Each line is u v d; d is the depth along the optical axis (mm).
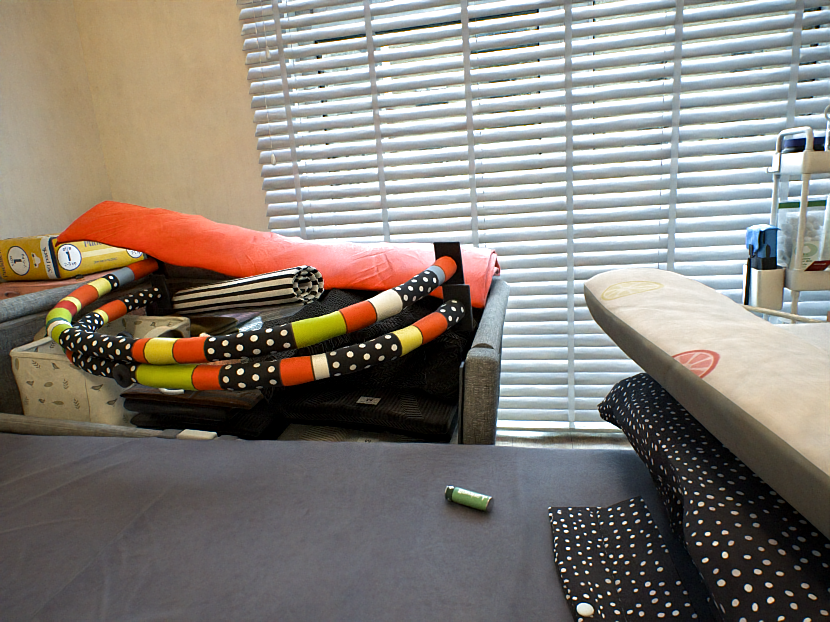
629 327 443
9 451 749
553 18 1531
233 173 1893
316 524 526
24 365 884
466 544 475
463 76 1620
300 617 410
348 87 1701
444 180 1711
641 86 1537
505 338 1795
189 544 507
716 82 1490
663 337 397
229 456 678
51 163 1759
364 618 402
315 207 1810
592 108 1574
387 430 834
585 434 1828
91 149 1921
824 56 1424
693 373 339
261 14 1682
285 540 504
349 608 411
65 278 1454
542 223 1669
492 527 496
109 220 1182
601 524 470
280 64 1704
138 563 489
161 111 1890
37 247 1429
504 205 1691
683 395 369
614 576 410
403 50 1641
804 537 284
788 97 1456
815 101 1465
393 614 403
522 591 417
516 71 1585
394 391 884
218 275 1293
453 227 1729
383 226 1766
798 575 259
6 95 1613
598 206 1623
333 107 1717
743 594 262
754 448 286
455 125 1654
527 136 1616
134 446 730
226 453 686
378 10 1617
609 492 535
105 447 736
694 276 1641
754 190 1540
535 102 1592
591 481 557
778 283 1249
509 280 1732
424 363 816
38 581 479
